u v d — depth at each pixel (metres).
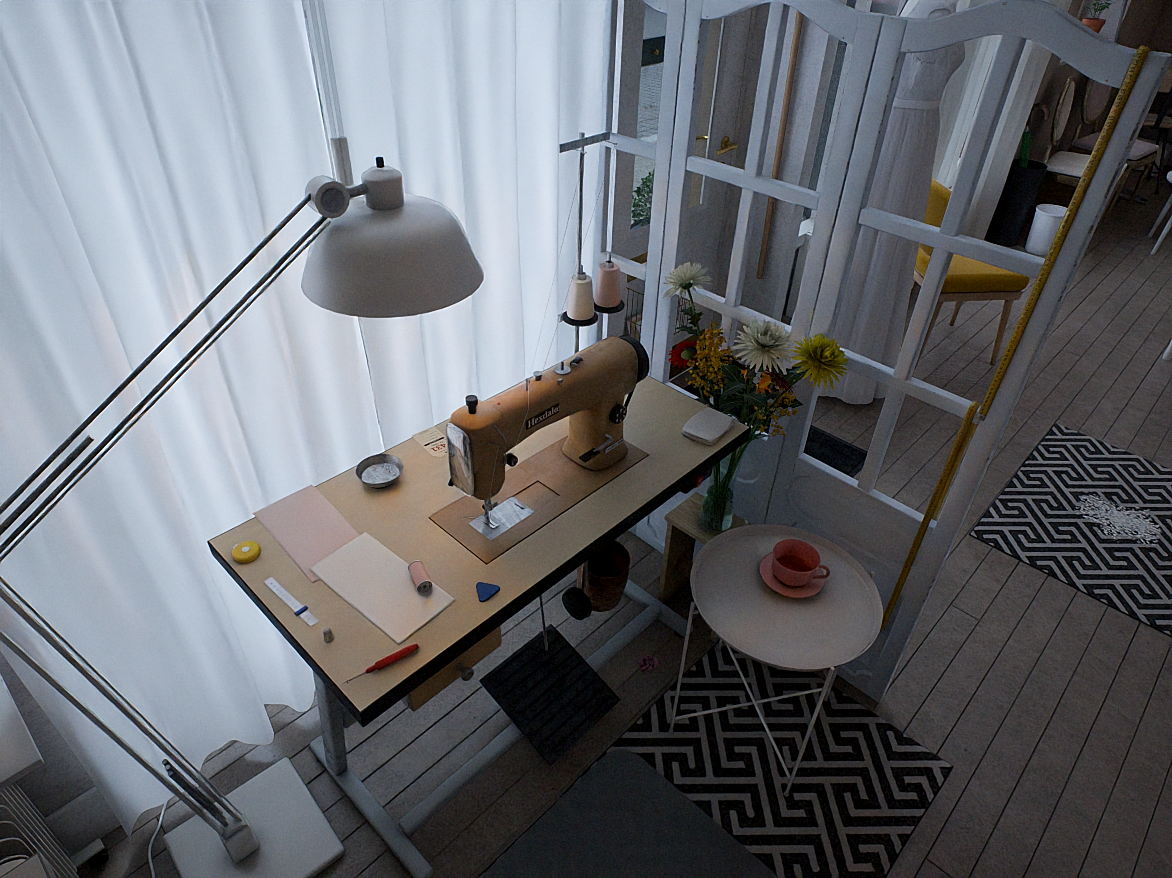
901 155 2.674
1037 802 1.854
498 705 2.031
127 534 1.449
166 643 1.620
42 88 1.064
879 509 1.787
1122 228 5.019
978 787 1.880
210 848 1.686
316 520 1.495
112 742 1.596
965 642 2.241
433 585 1.367
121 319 1.292
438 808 1.744
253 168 1.353
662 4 1.643
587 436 1.611
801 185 2.826
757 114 1.593
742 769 1.897
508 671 1.971
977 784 1.887
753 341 1.559
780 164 2.826
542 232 1.860
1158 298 4.169
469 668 1.303
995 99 1.269
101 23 1.059
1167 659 2.209
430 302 1.157
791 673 2.130
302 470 1.618
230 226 1.294
